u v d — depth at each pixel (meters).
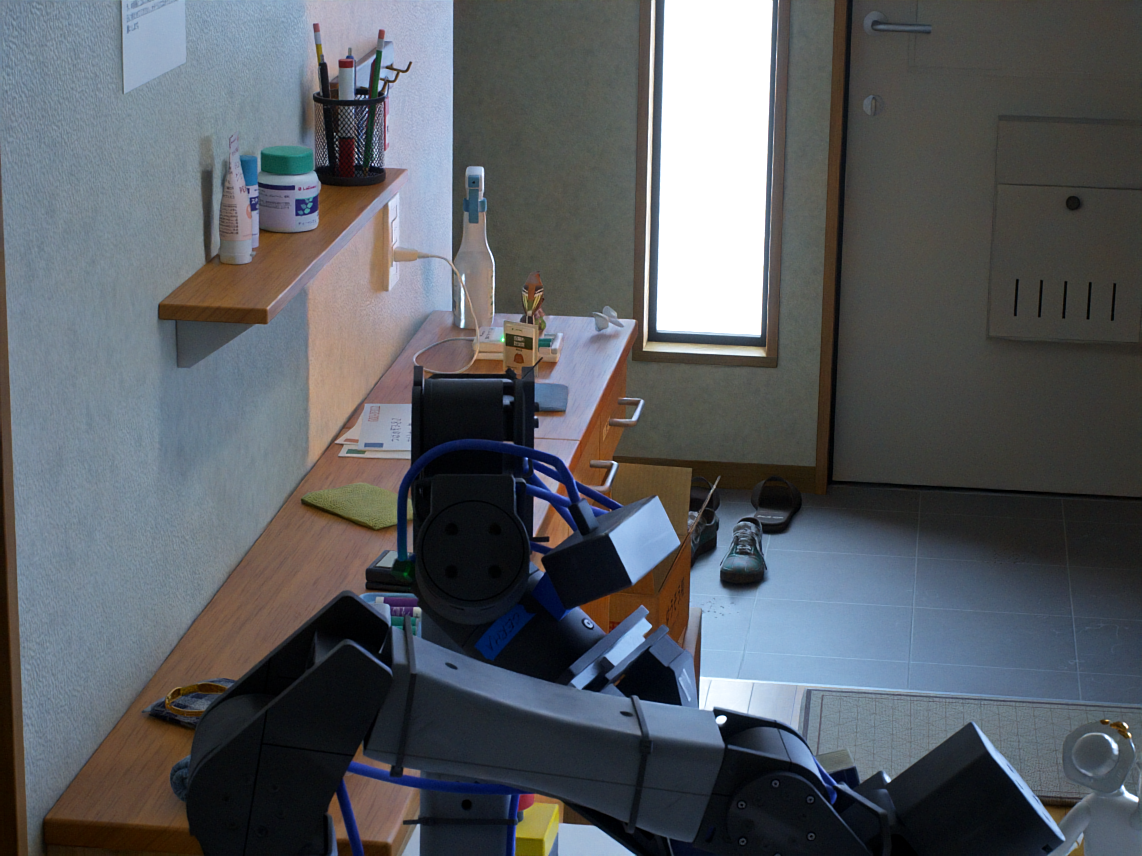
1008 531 5.980
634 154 6.066
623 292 6.151
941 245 6.107
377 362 3.790
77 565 2.498
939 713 4.971
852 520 6.034
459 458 1.614
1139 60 5.949
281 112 3.171
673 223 6.195
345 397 3.596
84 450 2.501
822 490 6.200
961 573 5.717
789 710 4.998
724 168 6.148
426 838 1.834
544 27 6.018
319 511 3.252
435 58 4.098
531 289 4.053
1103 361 6.130
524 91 6.061
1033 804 1.429
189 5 2.767
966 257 6.107
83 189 2.458
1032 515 6.087
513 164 6.106
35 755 2.407
